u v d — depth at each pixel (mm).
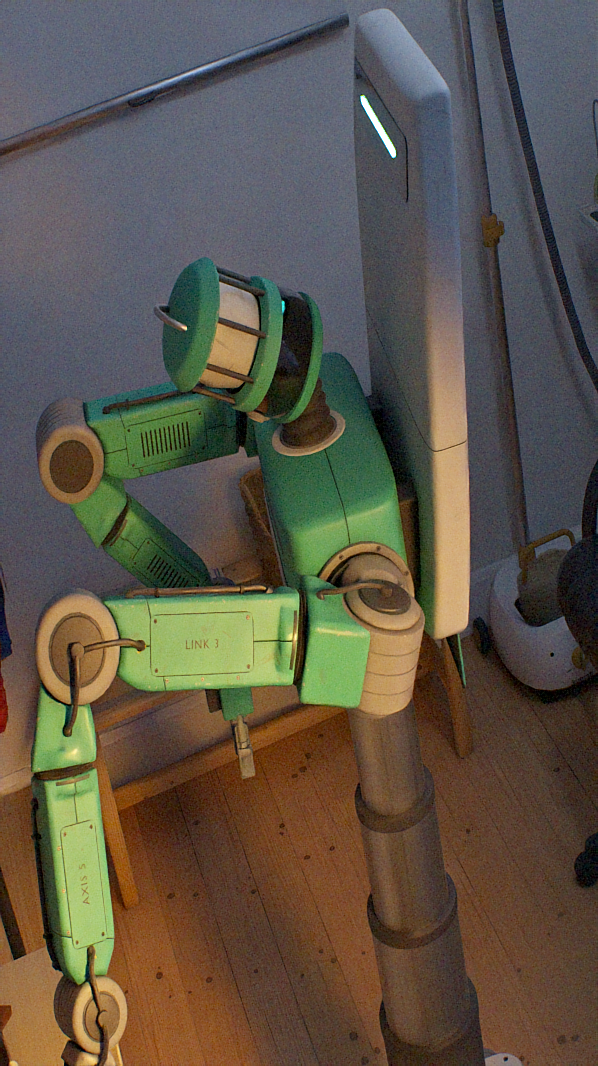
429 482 1892
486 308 4045
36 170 3581
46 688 1749
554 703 4037
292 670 1803
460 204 3926
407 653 1815
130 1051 3455
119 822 3721
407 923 2312
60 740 1763
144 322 3782
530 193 3973
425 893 2298
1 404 3742
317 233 3839
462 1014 2405
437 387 1824
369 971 3480
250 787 4062
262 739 3952
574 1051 3176
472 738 3949
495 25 3795
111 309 3747
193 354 1901
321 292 3894
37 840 1790
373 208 2032
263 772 4096
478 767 3918
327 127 3756
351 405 2092
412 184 1771
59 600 1747
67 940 1767
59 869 1763
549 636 3962
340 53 3704
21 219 3608
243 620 1792
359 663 1802
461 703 3901
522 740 3956
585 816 3695
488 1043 3246
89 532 2328
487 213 3829
